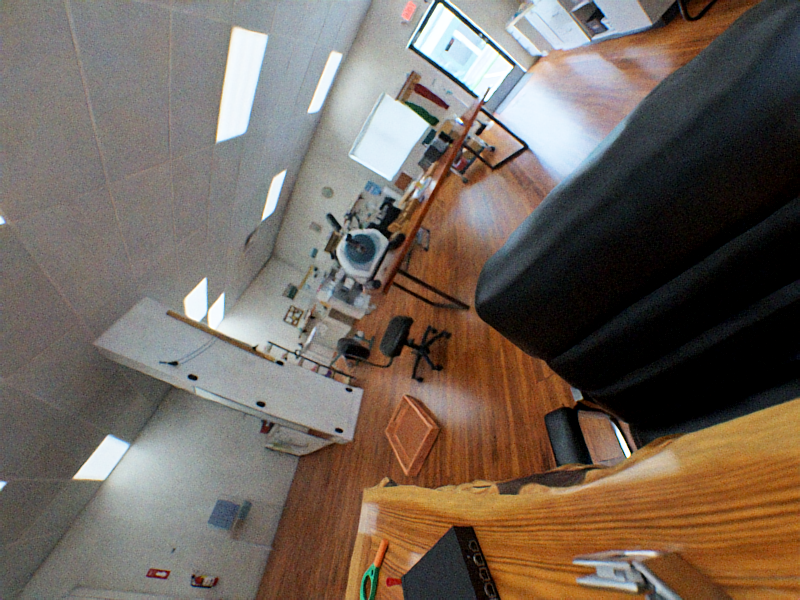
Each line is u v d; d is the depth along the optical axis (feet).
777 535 0.453
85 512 8.810
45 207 3.789
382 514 1.880
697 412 1.185
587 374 1.204
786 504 0.465
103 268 5.761
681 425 1.218
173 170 6.652
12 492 5.225
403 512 1.694
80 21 2.944
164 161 6.139
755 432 0.570
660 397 1.127
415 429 6.368
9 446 4.766
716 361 0.945
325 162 18.519
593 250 0.844
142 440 11.587
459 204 12.212
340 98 15.376
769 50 0.468
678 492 0.649
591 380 1.220
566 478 0.975
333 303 18.130
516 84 14.059
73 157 3.871
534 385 4.109
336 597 5.259
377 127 16.882
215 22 5.091
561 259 0.901
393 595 1.333
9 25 2.336
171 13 4.073
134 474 10.592
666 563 0.513
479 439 4.489
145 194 6.067
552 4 7.017
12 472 5.052
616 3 5.079
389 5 11.815
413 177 19.073
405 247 6.214
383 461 6.876
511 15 11.731
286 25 7.443
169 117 5.502
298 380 9.916
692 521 0.588
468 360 6.059
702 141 0.589
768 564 0.442
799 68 0.448
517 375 4.549
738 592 0.455
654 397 1.139
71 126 3.588
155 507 10.341
